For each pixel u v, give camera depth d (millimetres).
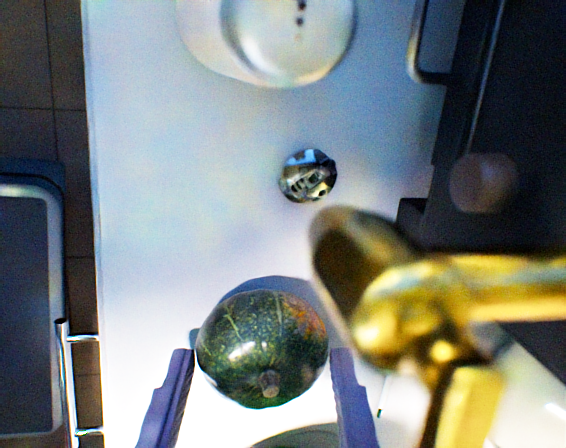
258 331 269
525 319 205
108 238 276
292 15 147
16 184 856
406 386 373
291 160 272
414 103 285
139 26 238
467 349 81
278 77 155
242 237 294
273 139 275
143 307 298
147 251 284
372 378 362
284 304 280
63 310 1013
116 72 244
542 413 318
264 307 276
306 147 281
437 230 267
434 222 269
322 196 284
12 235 879
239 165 276
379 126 286
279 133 274
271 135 274
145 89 250
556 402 314
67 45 978
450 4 267
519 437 329
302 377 281
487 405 77
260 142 274
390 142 291
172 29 242
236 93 260
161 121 257
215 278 301
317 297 323
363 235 105
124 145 258
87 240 1143
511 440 334
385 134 288
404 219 301
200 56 220
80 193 1098
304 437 370
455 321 90
